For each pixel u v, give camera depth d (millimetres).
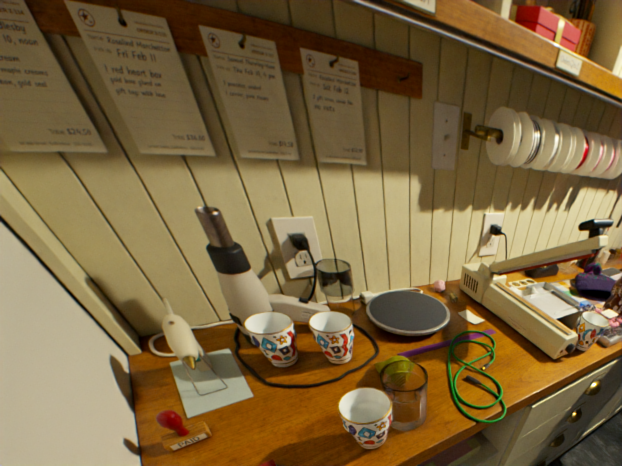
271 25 392
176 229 482
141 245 468
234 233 534
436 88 572
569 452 1763
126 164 402
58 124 338
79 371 361
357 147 549
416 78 534
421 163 652
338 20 433
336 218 623
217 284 570
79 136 353
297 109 474
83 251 431
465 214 812
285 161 510
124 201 425
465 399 595
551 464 1678
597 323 783
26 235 356
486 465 1006
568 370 730
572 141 740
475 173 748
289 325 508
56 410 293
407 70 518
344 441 478
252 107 432
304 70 439
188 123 404
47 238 381
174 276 521
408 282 850
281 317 534
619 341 877
